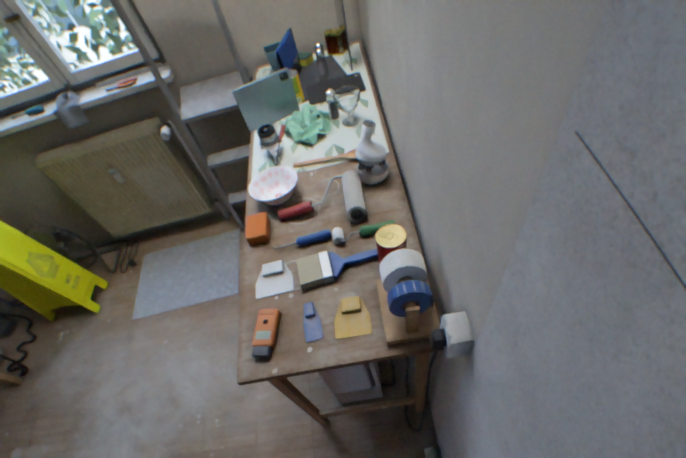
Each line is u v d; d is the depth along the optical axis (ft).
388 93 3.363
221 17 4.133
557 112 0.752
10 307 7.574
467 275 1.786
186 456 5.298
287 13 4.574
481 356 1.756
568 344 0.884
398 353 2.591
